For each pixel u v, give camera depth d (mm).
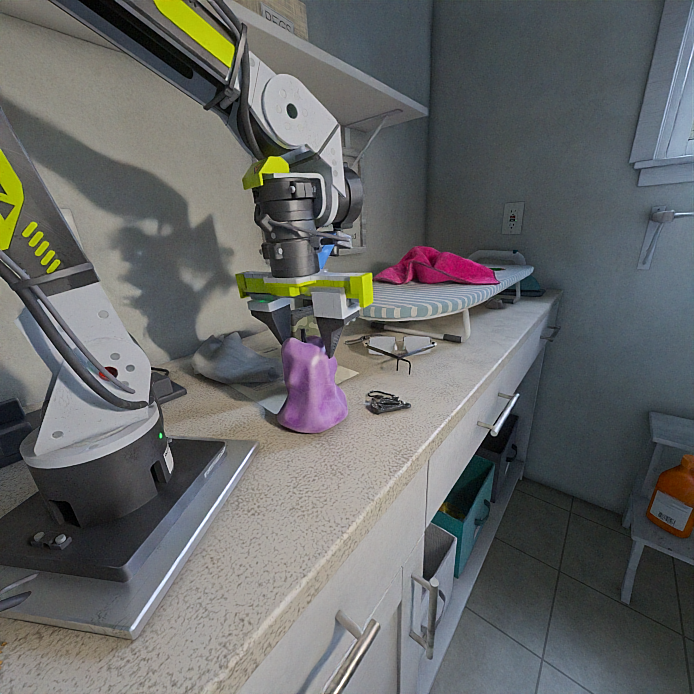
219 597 224
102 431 250
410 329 762
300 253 331
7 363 496
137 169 579
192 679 183
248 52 250
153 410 289
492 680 839
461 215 1344
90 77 510
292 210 319
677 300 1008
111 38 244
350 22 900
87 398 238
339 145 327
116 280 585
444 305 579
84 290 227
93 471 241
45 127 481
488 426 550
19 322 209
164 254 639
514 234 1240
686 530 910
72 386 231
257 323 842
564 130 1059
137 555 233
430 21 1197
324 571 249
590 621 953
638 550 985
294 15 577
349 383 531
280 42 525
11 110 453
